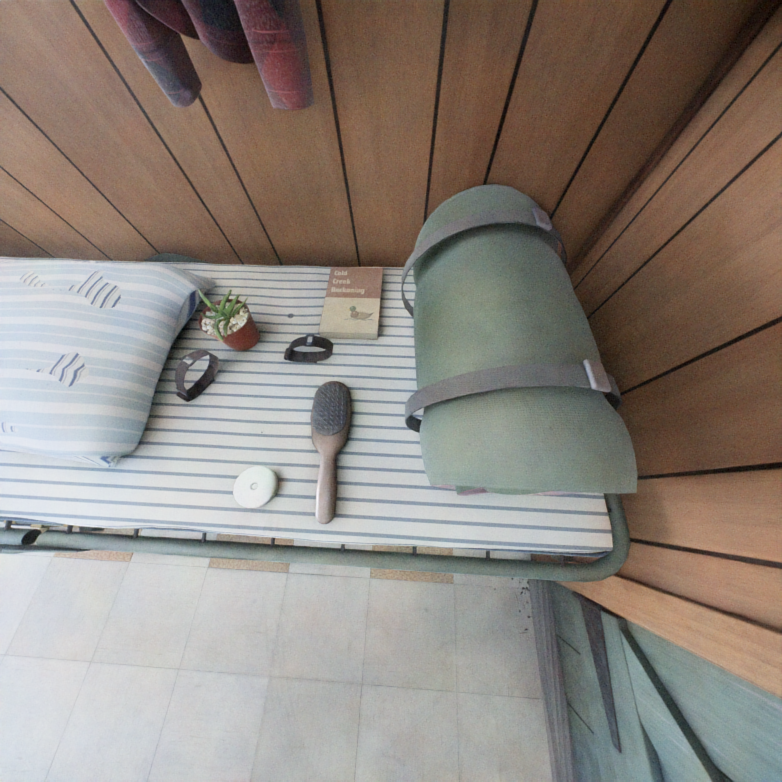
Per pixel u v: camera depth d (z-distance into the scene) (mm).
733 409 322
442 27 334
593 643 522
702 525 349
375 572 744
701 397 357
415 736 615
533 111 401
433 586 729
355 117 418
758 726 300
